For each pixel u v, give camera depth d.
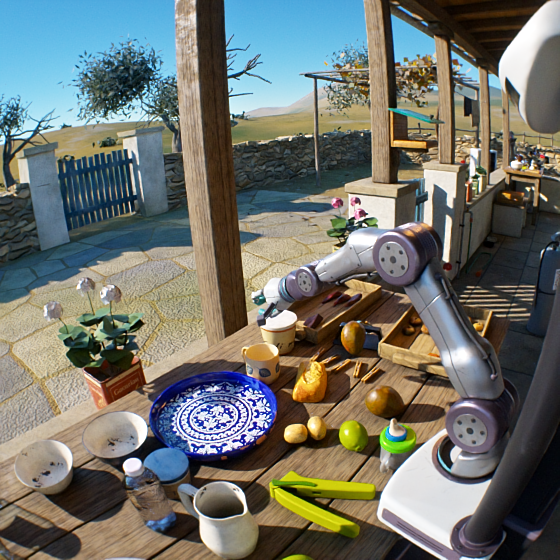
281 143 9.062
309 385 0.939
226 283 1.323
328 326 1.210
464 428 0.541
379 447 0.775
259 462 0.760
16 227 4.844
